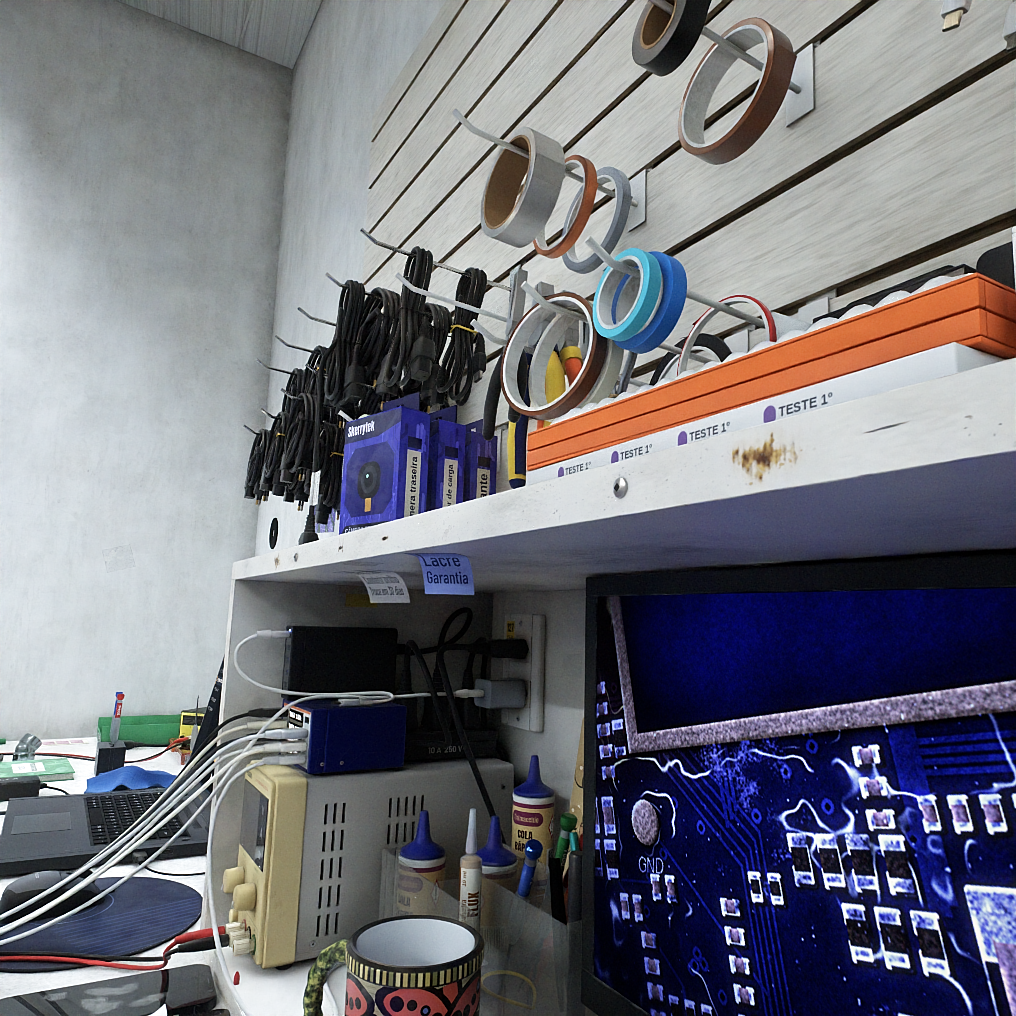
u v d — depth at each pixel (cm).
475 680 81.6
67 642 192.7
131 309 208.8
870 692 34.3
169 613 205.0
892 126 53.0
